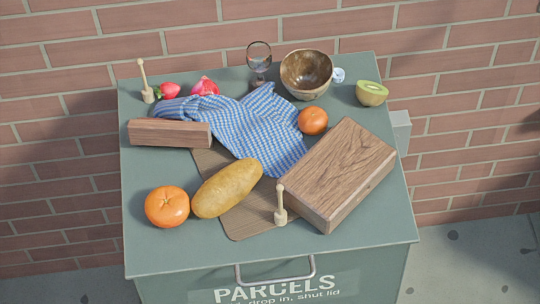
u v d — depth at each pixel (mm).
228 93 1583
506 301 2246
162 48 1621
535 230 2354
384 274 1542
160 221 1403
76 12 1514
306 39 1653
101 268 2321
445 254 2321
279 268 1468
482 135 2017
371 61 1615
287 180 1412
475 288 2267
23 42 1560
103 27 1554
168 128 1456
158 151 1519
